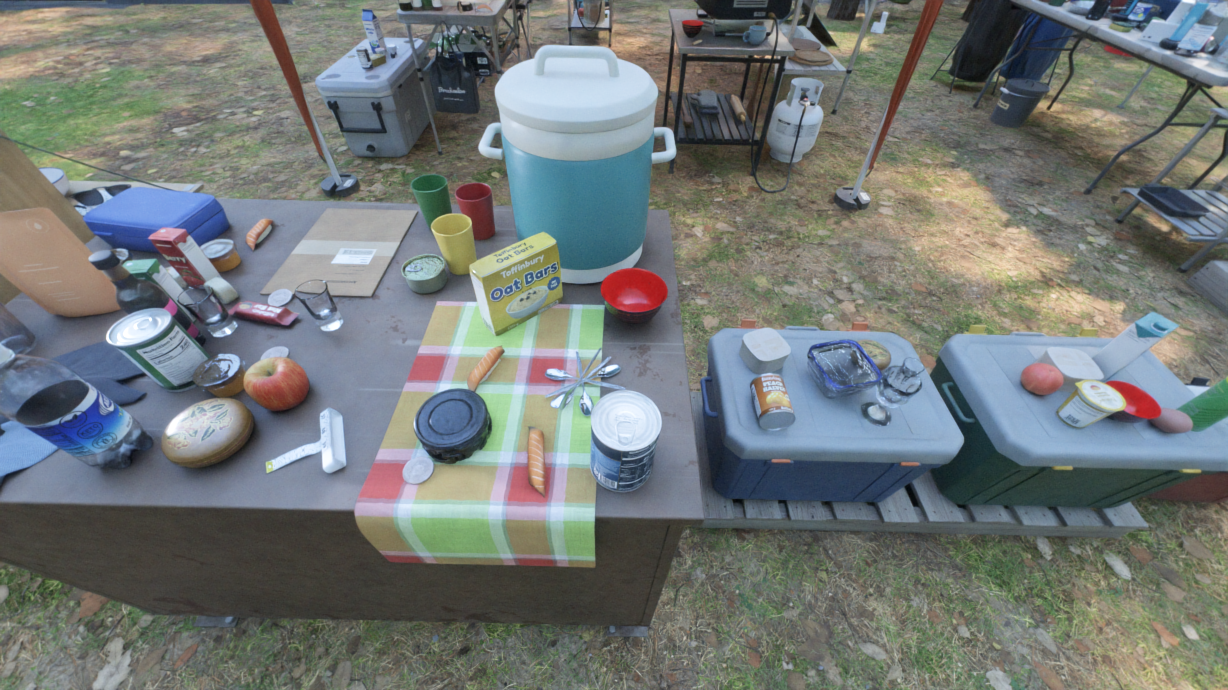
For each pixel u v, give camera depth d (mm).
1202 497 1509
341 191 2696
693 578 1354
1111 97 4049
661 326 846
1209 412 1131
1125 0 2945
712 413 1262
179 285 885
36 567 865
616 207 804
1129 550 1430
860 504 1399
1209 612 1319
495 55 2656
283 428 688
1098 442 1152
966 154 3245
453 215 903
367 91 2716
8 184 975
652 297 858
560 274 833
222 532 716
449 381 750
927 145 3335
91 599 1289
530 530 615
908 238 2544
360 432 685
